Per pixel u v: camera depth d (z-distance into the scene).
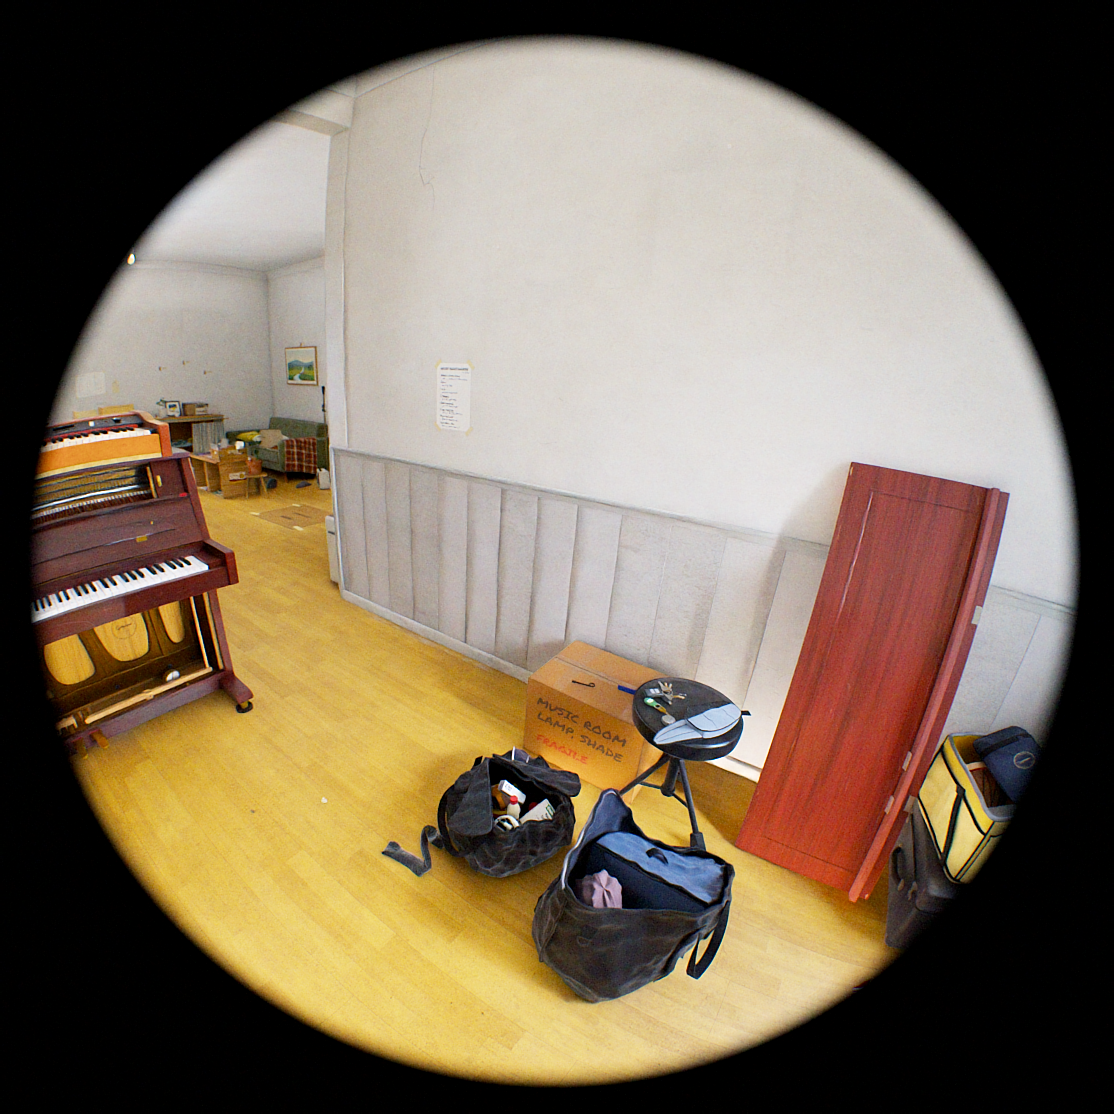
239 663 2.191
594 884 1.100
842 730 1.324
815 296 1.267
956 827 1.060
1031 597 1.128
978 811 0.981
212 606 1.807
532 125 1.545
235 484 5.131
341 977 0.986
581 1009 0.983
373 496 2.544
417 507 2.377
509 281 1.781
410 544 2.482
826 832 1.331
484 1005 0.975
